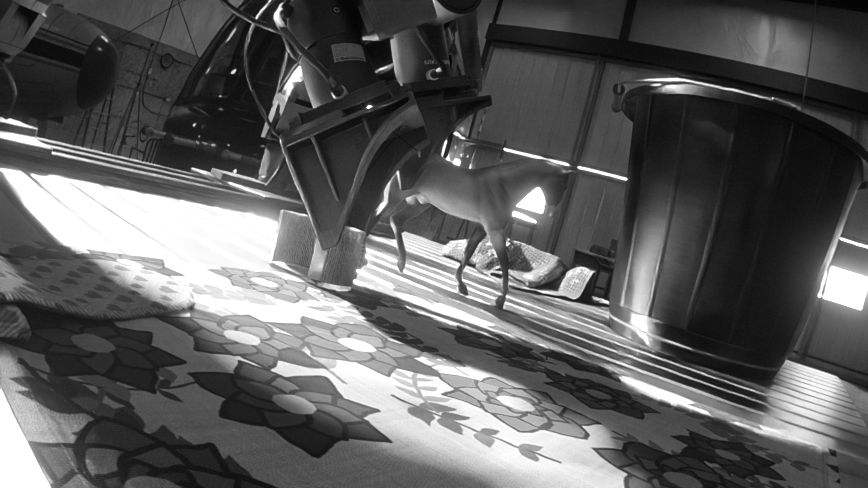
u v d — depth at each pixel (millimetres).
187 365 209
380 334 355
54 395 144
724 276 561
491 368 350
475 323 480
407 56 598
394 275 624
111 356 189
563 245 12912
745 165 546
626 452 255
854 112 9714
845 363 9414
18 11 498
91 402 151
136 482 123
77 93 3212
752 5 11125
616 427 292
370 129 430
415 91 589
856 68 9812
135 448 138
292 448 174
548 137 13398
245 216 730
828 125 506
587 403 326
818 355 9746
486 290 719
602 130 12736
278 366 244
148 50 10418
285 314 332
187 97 2613
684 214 586
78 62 3120
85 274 256
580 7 13302
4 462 104
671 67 11896
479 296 651
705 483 232
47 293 196
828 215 547
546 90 13554
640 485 217
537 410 289
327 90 462
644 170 642
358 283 505
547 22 13741
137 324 231
